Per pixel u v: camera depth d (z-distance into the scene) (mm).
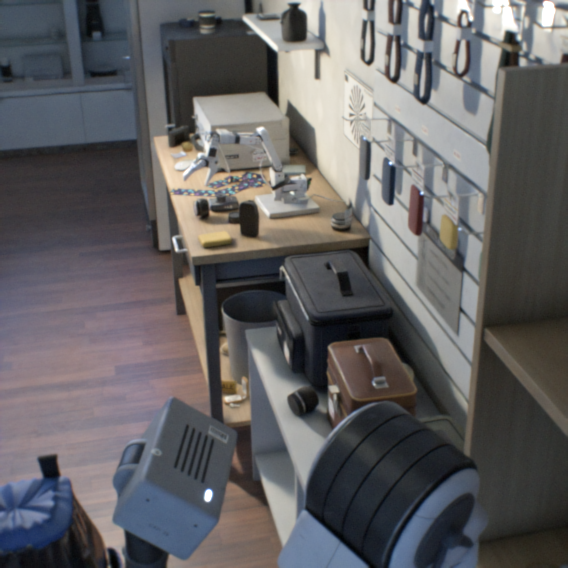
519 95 1031
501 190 1081
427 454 613
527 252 1129
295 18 2876
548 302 1171
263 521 2685
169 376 3430
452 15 1823
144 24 3960
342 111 2800
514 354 1100
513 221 1104
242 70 3610
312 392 2210
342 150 2852
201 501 873
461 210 1892
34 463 2959
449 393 2086
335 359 2065
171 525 873
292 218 2769
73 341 3688
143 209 5021
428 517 592
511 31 1439
